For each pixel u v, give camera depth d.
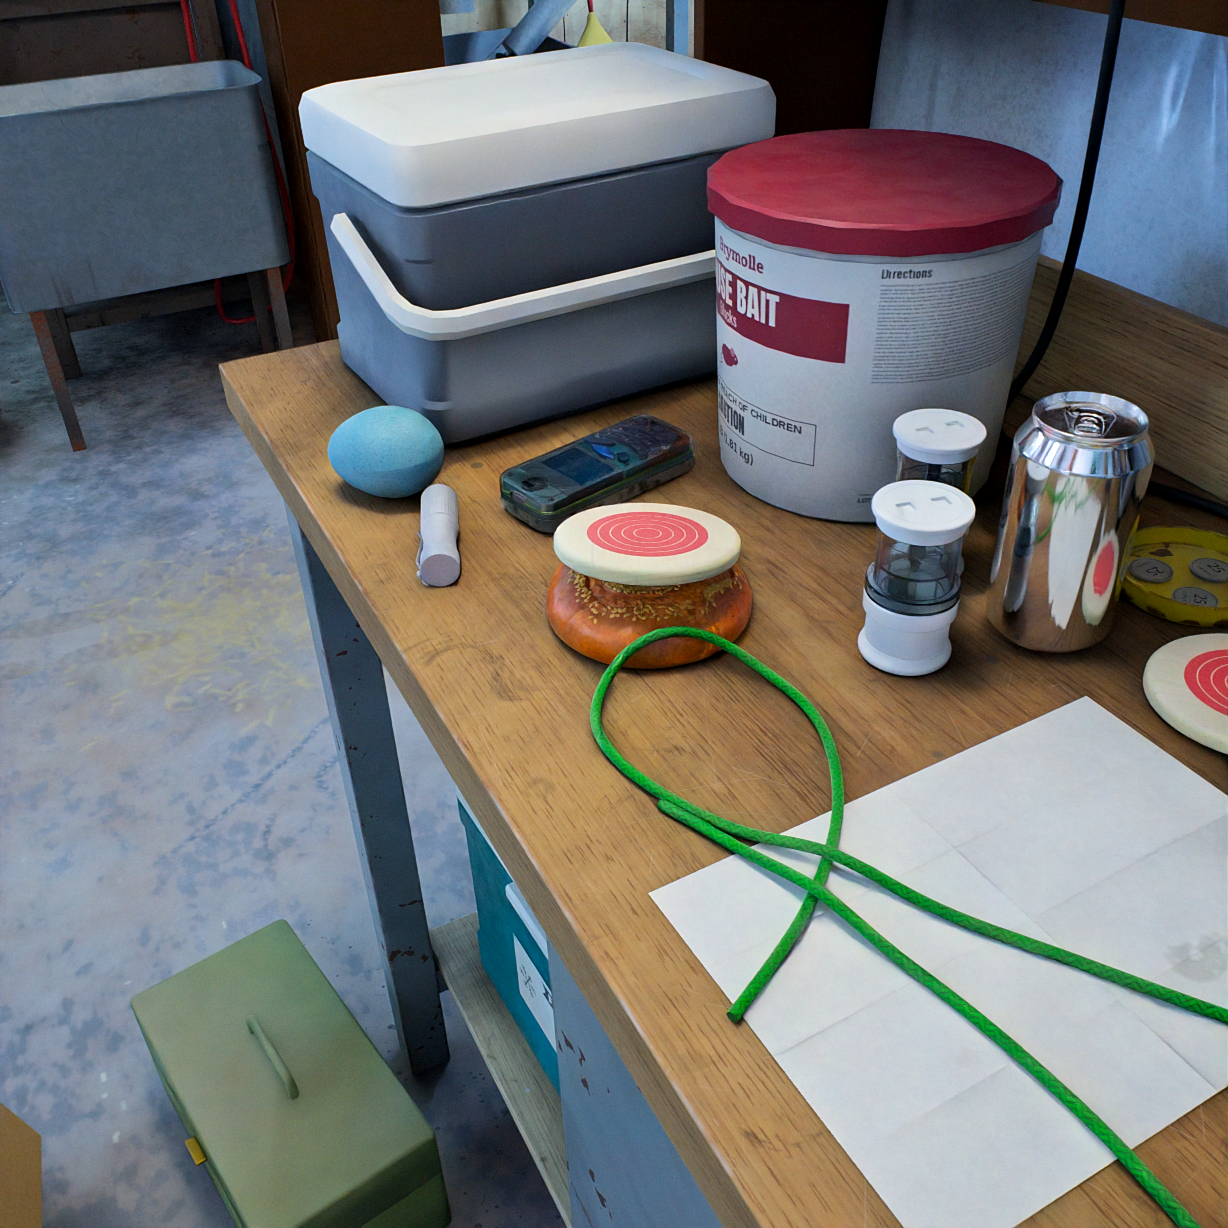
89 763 1.943
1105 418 0.595
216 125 2.613
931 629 0.611
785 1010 0.465
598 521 0.674
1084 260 1.083
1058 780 0.563
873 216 0.648
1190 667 0.612
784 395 0.721
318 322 3.019
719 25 1.159
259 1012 1.343
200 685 2.100
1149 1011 0.460
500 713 0.615
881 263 0.652
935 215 0.647
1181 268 0.994
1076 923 0.495
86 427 2.939
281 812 1.840
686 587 0.647
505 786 0.572
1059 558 0.601
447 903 1.685
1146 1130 0.421
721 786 0.568
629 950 0.491
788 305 0.687
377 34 2.643
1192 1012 0.459
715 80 0.836
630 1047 0.477
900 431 0.659
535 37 4.602
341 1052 1.298
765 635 0.663
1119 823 0.540
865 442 0.717
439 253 0.767
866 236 0.640
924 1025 0.458
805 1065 0.445
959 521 0.581
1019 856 0.526
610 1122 0.646
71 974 1.603
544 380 0.858
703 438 0.855
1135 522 0.599
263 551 2.453
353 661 1.114
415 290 0.784
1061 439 0.576
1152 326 0.775
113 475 2.735
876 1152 0.417
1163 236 1.003
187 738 1.986
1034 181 0.691
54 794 1.886
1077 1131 0.421
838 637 0.660
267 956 1.406
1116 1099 0.431
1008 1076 0.439
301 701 2.057
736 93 0.825
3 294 3.707
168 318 3.507
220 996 1.362
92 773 1.923
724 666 0.642
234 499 2.630
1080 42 1.035
